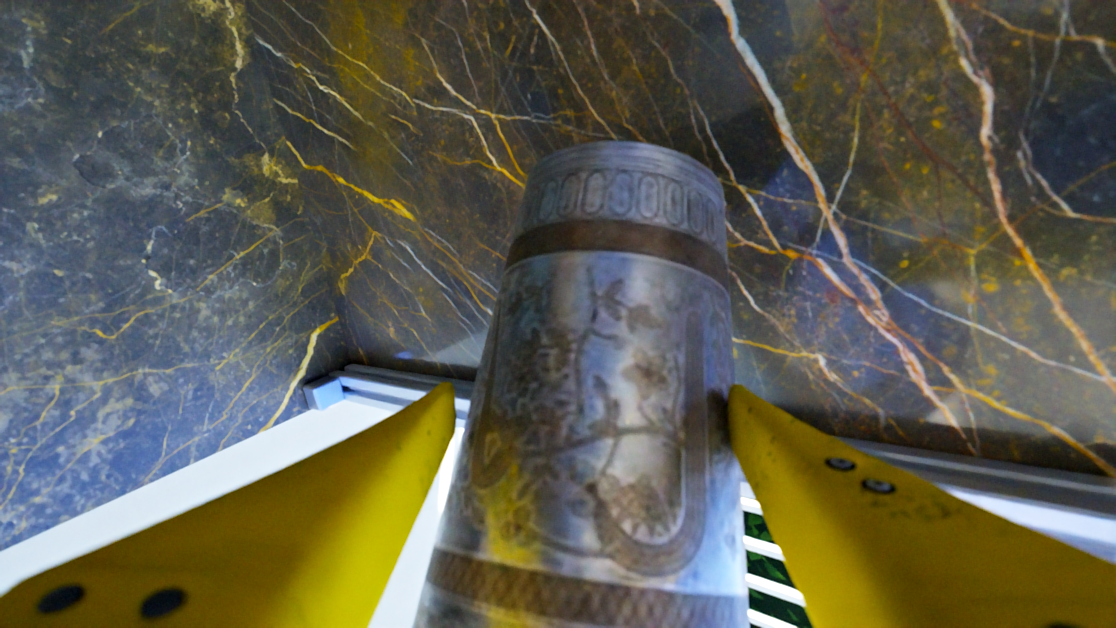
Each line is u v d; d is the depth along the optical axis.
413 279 0.356
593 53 0.228
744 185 0.204
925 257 0.174
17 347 0.312
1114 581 0.070
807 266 0.197
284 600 0.073
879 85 0.169
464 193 0.302
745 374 0.225
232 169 0.385
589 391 0.140
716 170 0.209
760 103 0.192
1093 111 0.142
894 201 0.175
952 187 0.165
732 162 0.204
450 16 0.272
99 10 0.336
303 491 0.095
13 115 0.311
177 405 0.363
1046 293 0.158
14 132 0.311
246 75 0.391
